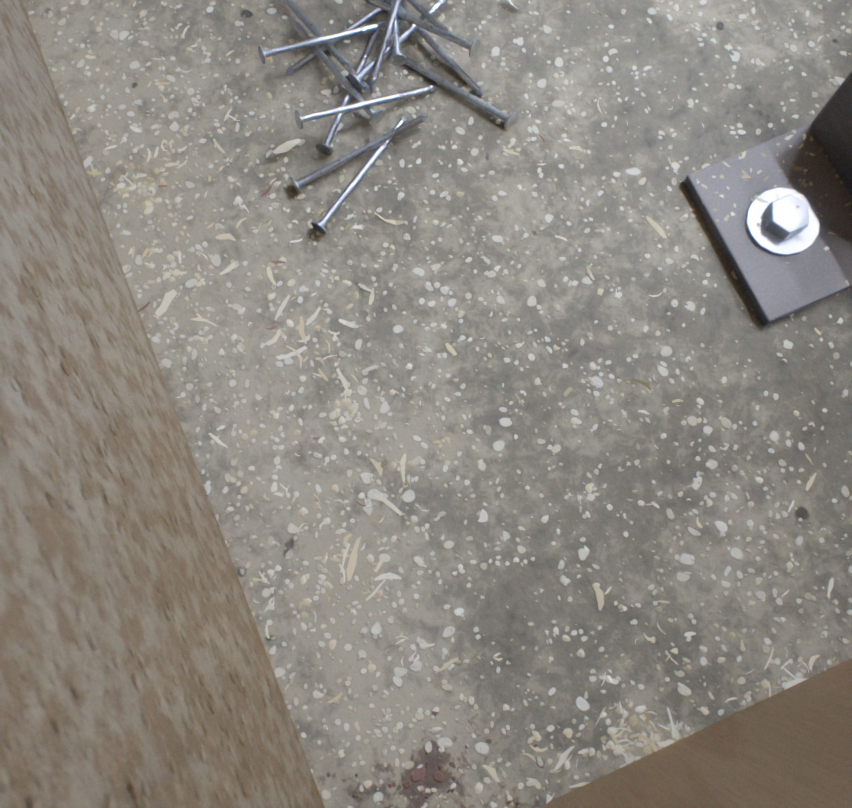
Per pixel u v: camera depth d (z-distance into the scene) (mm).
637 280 340
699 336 334
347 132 357
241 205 350
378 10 365
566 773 300
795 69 359
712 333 334
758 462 323
